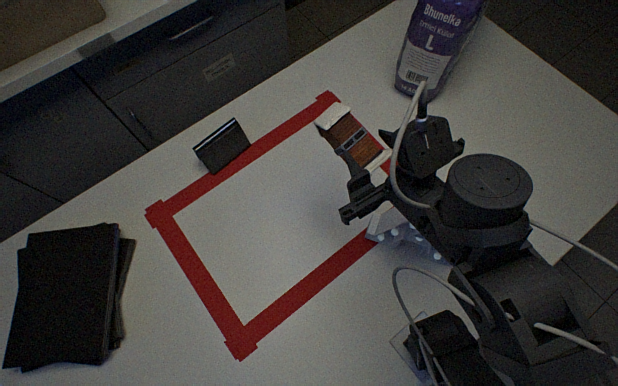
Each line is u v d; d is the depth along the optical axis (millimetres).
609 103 1641
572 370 239
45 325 567
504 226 254
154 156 733
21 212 992
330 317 609
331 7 1899
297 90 791
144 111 993
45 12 623
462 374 413
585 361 240
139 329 606
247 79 1167
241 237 665
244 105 778
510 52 824
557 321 258
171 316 613
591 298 1316
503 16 1856
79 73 790
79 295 584
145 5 709
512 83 790
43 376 581
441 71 666
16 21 606
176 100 1038
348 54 828
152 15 714
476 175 265
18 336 562
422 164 300
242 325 606
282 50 1167
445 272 635
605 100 1648
